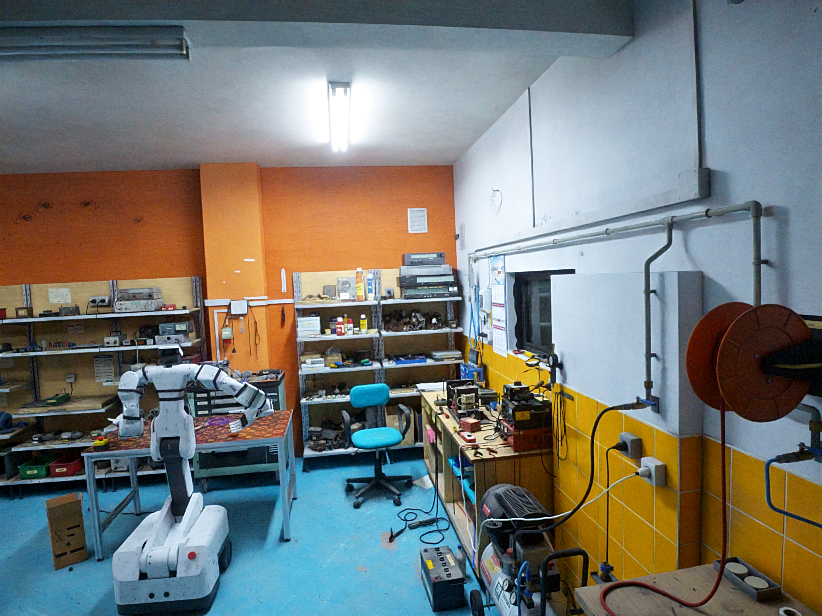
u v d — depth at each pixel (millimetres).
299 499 3999
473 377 4140
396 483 4242
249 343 4639
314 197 4876
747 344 1174
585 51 2064
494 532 2194
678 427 1673
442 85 2933
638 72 1930
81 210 4536
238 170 4538
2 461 4346
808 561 1279
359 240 4970
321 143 4055
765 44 1339
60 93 2709
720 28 1496
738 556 1530
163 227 4663
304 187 4855
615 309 2033
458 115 3502
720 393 1247
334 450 4609
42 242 4494
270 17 1714
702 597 1334
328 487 4216
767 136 1359
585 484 2352
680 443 1667
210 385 2918
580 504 1754
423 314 5087
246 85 2784
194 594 2564
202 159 4353
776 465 1379
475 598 2417
